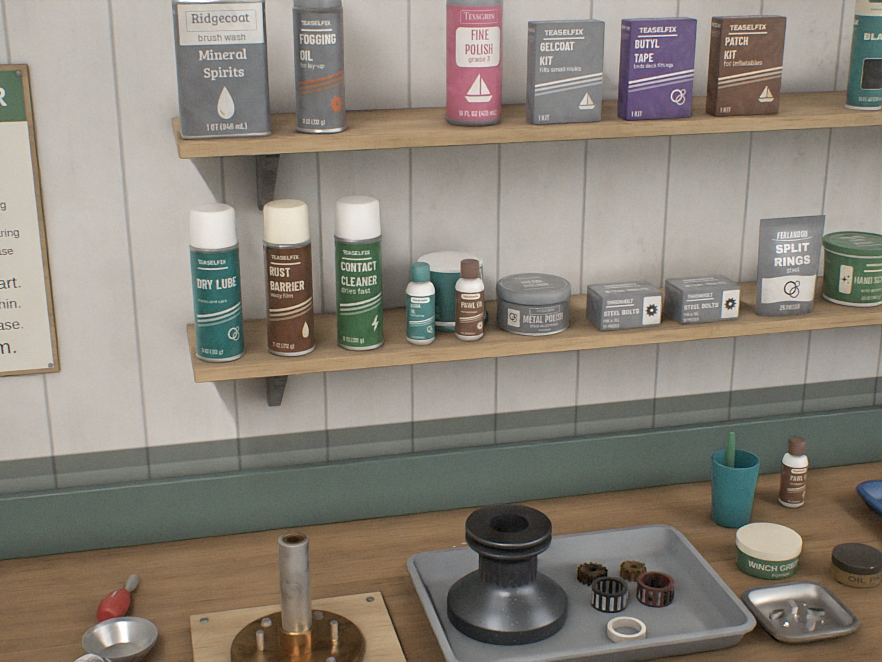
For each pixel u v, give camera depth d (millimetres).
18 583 1819
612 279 1994
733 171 1983
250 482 1933
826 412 2151
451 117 1688
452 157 1868
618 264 1988
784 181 2010
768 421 2119
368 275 1709
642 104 1719
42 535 1881
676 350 2062
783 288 1866
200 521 1934
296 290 1692
